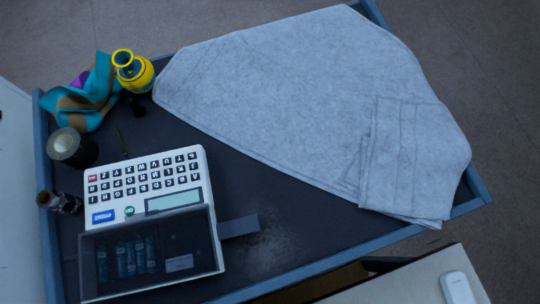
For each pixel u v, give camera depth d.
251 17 1.702
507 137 1.438
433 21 1.693
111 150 0.446
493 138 1.437
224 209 0.415
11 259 0.455
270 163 0.435
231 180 0.429
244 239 0.401
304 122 0.452
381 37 0.503
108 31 1.678
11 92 0.579
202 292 0.378
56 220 0.409
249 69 0.484
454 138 0.429
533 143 1.427
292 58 0.494
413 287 0.522
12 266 0.453
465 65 1.586
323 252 0.395
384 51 0.495
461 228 1.288
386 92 0.471
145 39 1.654
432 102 0.451
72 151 0.394
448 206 0.389
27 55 1.627
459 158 0.413
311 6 1.730
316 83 0.477
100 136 0.454
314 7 1.727
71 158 0.397
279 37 0.509
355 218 0.410
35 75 1.578
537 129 1.453
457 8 1.730
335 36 0.510
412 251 1.257
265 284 0.368
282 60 0.492
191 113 0.464
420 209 0.392
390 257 0.823
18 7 1.760
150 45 1.639
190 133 0.455
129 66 0.410
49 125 0.461
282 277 0.371
